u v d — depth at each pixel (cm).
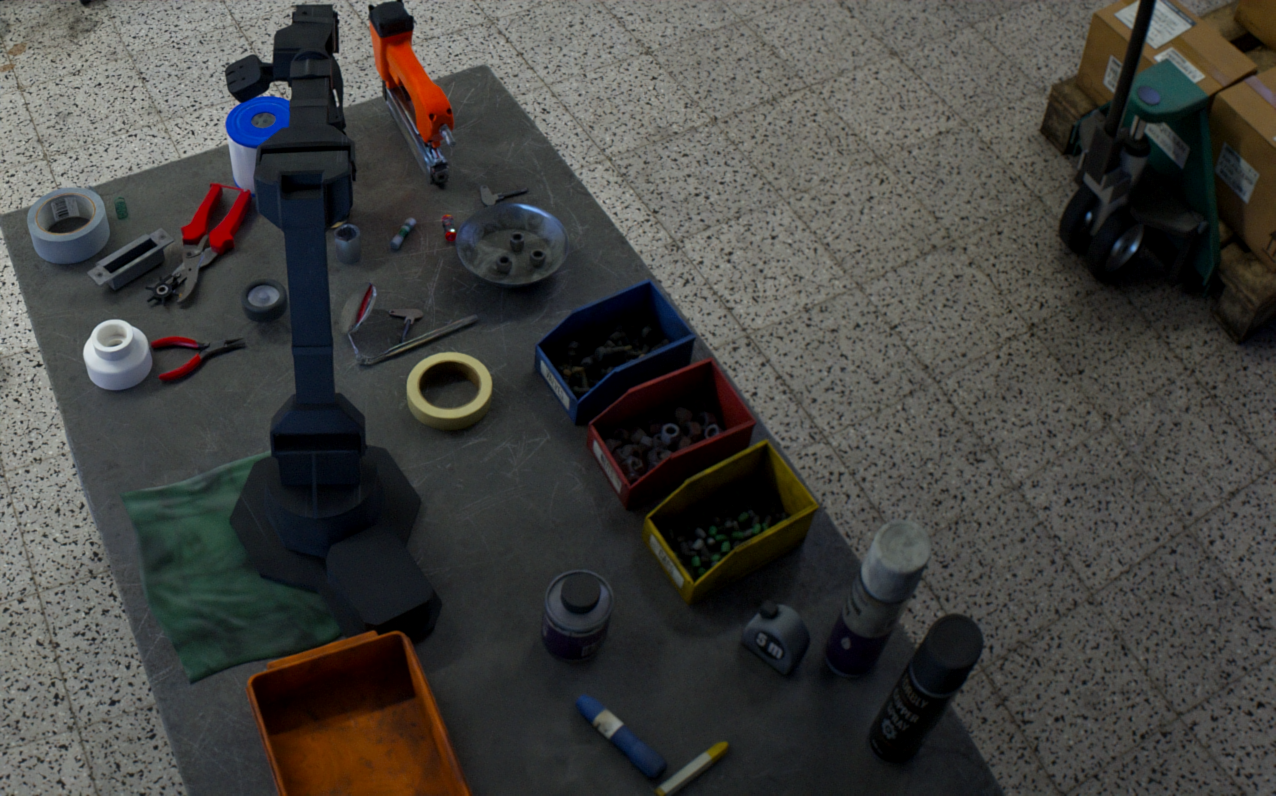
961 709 194.0
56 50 381.5
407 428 165.7
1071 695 187.9
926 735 113.6
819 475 238.0
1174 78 228.9
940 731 119.2
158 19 384.0
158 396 176.7
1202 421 218.4
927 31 323.9
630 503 149.9
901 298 263.9
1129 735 178.4
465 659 141.0
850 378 252.5
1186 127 231.6
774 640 128.5
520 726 133.6
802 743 123.5
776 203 291.5
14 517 268.4
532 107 330.3
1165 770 171.9
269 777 135.1
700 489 145.0
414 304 180.3
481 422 164.2
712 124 314.2
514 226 185.3
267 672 137.8
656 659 135.6
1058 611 200.8
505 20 357.3
